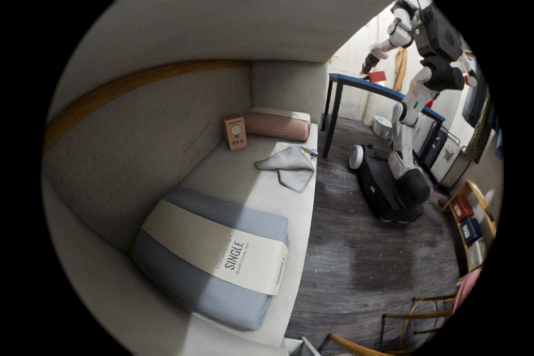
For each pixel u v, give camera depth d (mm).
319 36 117
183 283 126
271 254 169
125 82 116
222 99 457
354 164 944
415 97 437
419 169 491
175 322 66
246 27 95
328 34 102
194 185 337
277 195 318
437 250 366
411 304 210
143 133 206
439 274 236
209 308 108
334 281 445
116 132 141
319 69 490
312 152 431
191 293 120
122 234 160
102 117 102
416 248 450
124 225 169
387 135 1460
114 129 135
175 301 124
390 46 317
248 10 56
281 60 507
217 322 112
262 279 141
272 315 131
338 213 729
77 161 65
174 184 327
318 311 346
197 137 387
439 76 202
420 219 593
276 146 483
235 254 166
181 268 140
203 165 403
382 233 590
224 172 378
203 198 257
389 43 305
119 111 135
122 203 170
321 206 773
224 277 139
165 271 134
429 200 699
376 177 712
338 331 250
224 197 311
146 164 229
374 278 410
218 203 250
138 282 96
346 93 1765
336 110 867
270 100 659
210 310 106
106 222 124
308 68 502
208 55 233
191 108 329
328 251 563
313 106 617
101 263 51
